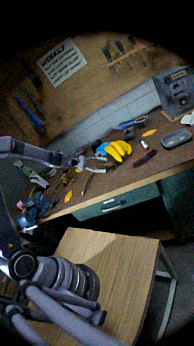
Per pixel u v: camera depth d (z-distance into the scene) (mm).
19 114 1090
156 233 1133
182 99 707
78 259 728
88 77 893
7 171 1541
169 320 823
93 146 1044
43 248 1311
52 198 978
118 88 929
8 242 377
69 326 113
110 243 688
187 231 928
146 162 678
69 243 839
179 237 1019
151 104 997
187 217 822
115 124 1126
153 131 814
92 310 325
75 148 1299
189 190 675
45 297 162
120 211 1311
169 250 1150
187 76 621
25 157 472
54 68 861
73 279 485
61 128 1159
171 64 780
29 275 399
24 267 388
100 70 859
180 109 747
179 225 915
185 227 896
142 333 850
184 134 647
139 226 1261
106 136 1182
